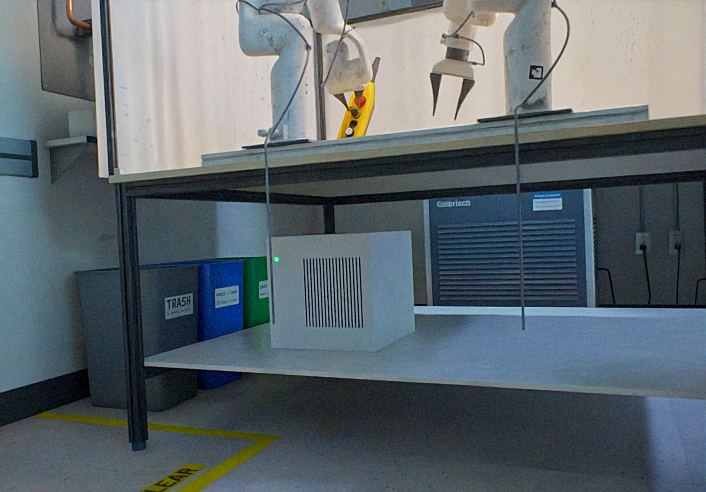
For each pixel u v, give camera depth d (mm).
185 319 2170
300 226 3907
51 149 2185
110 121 1661
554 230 2776
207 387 2322
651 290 3318
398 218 3857
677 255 3263
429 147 1304
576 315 2181
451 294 2965
